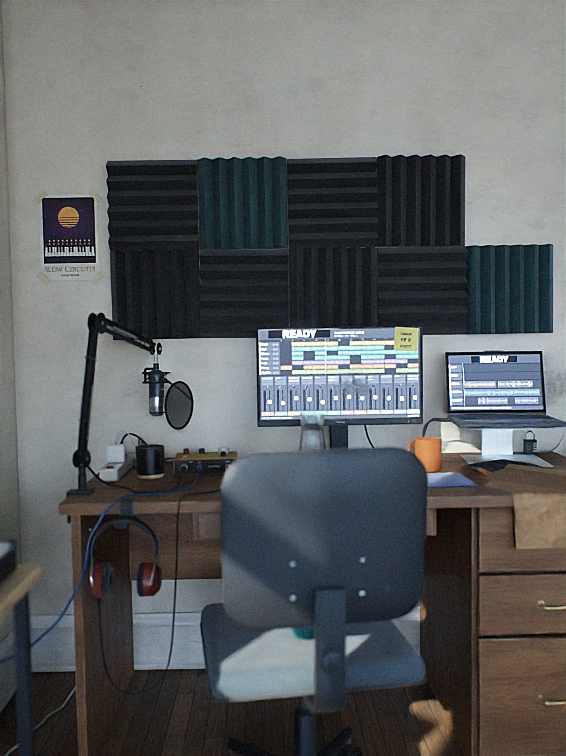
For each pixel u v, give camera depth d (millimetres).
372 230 2505
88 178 2501
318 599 1428
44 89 2483
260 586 1435
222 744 2094
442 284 2497
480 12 2490
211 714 2263
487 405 2442
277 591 1441
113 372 2538
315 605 1429
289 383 2390
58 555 2569
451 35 2492
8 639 2404
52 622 2569
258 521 1414
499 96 2506
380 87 2498
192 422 2551
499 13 2491
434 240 2507
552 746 1904
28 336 2527
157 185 2475
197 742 2107
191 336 2494
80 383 2538
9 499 2458
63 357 2532
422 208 2503
